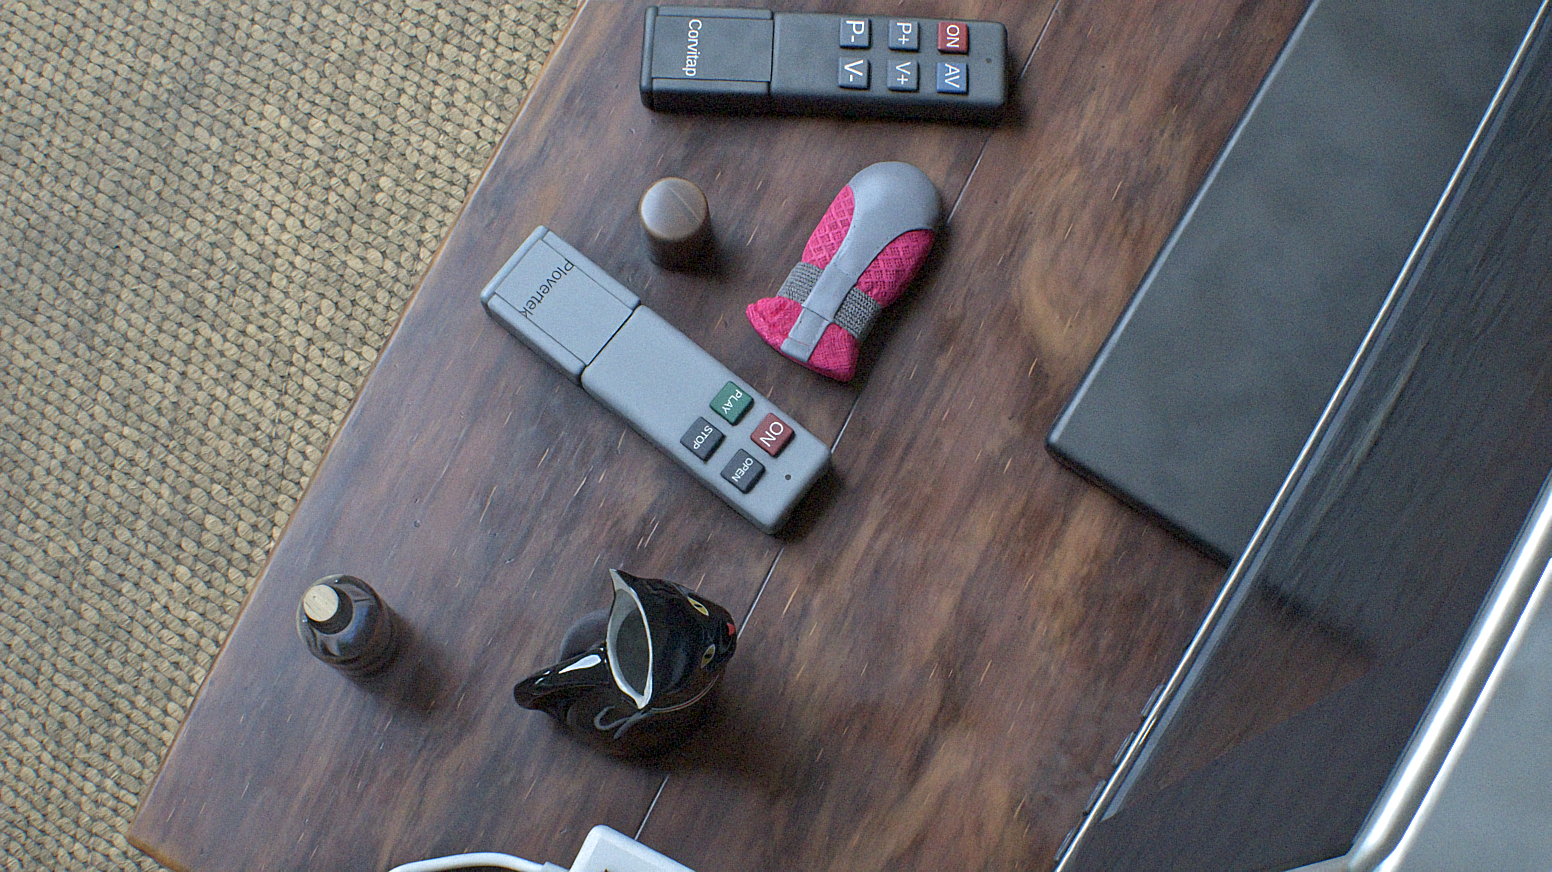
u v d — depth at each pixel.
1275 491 0.919
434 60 1.530
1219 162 1.004
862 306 0.983
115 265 1.493
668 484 0.986
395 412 0.995
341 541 0.980
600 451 0.990
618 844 0.920
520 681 0.915
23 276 1.491
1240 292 0.987
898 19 1.018
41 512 1.449
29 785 1.402
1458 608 0.380
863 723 0.960
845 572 0.977
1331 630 0.554
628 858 0.918
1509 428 0.460
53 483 1.454
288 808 0.950
